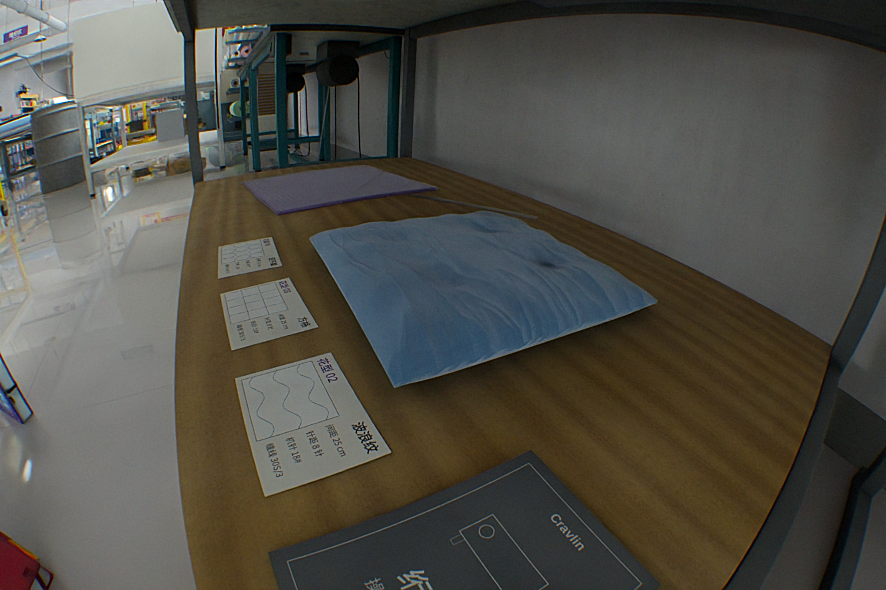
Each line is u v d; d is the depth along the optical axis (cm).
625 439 31.0
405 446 30.0
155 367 63.7
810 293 52.1
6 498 29.6
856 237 41.7
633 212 85.2
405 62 137.5
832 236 46.1
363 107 205.6
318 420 31.5
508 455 29.6
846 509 35.6
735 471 26.6
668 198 76.1
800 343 45.4
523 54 99.6
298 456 27.9
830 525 35.1
